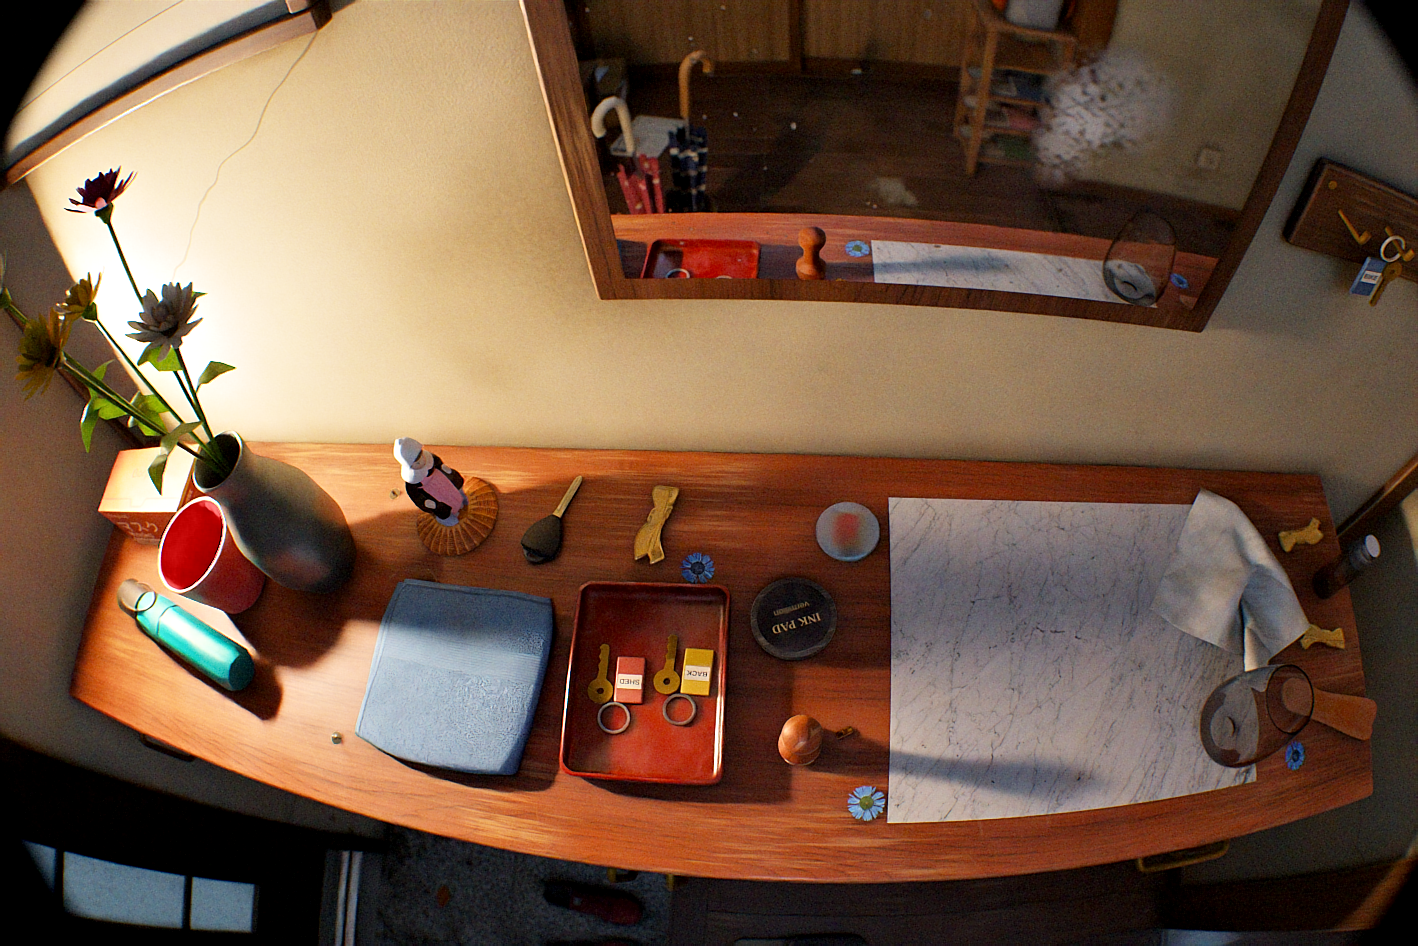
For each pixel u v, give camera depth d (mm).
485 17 320
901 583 613
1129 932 1075
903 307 509
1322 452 597
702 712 565
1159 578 591
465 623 599
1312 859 686
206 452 495
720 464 686
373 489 698
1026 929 1122
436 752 538
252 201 430
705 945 1169
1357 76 246
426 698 564
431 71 350
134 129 347
